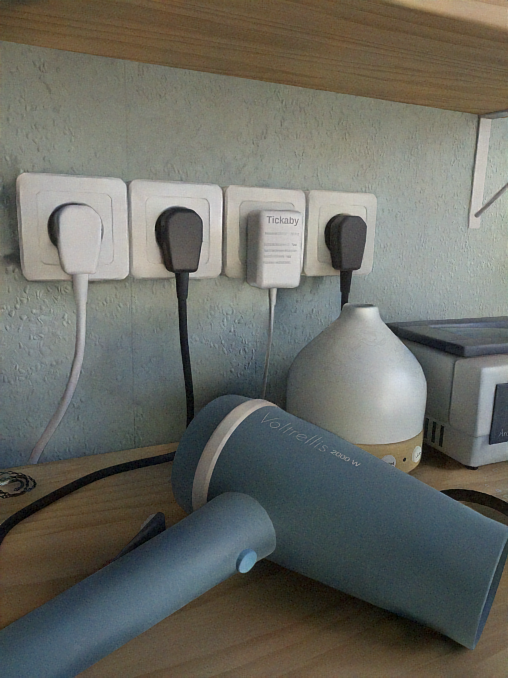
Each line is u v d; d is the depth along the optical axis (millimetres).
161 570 252
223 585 303
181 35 378
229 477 302
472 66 432
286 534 283
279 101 505
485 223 650
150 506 386
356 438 414
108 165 452
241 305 532
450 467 462
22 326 449
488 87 493
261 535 281
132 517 371
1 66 405
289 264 458
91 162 446
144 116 456
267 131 506
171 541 266
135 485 416
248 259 465
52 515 371
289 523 281
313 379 427
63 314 461
